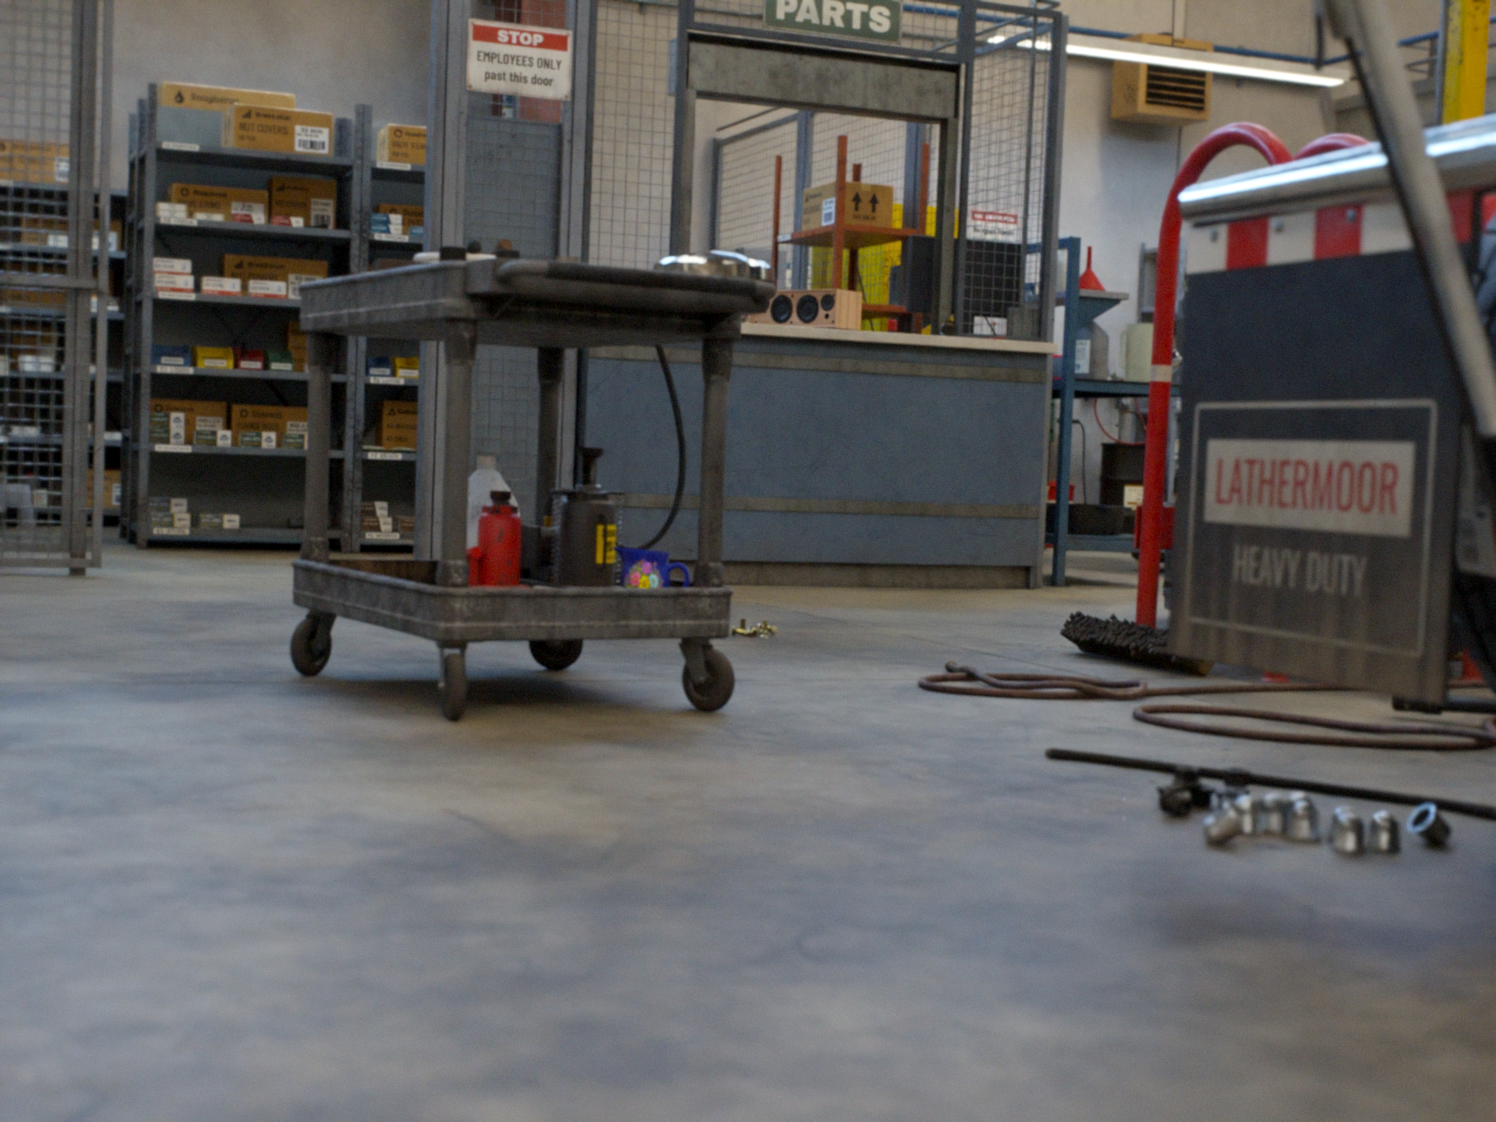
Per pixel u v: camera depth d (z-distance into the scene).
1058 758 3.603
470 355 3.760
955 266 8.465
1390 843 2.835
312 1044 1.741
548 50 7.634
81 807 2.785
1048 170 8.466
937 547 8.278
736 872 2.526
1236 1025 1.917
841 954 2.130
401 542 10.346
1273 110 13.692
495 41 7.558
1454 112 6.704
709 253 3.877
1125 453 12.761
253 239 9.314
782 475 8.004
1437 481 2.507
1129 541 8.943
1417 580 2.537
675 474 7.838
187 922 2.156
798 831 2.818
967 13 8.277
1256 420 2.850
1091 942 2.228
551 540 4.337
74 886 2.304
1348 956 2.211
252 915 2.199
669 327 3.953
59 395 10.945
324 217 9.288
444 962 2.033
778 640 5.710
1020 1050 1.807
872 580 8.234
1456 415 2.477
